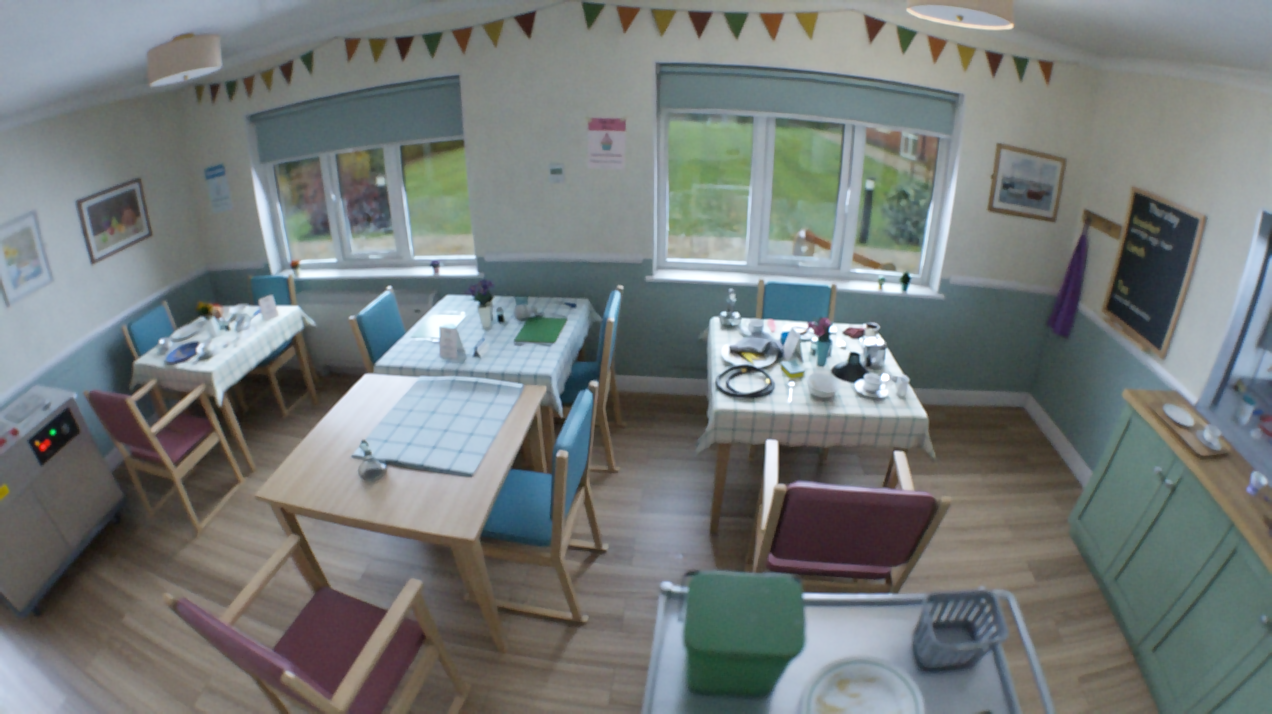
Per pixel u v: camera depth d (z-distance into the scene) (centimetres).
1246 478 117.8
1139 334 211.1
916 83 249.6
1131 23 127.1
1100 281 247.9
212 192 323.6
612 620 205.9
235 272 355.7
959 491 264.2
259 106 289.8
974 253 290.9
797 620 86.8
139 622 166.3
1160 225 188.6
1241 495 111.2
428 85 283.7
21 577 133.2
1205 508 124.4
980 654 91.0
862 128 280.4
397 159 319.5
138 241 277.7
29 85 119.3
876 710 83.8
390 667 135.2
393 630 125.9
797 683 93.5
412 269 347.2
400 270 346.6
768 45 252.7
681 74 272.9
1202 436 143.4
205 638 108.0
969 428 316.2
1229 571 103.9
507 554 190.6
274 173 331.9
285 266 365.4
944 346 323.0
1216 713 85.1
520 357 250.7
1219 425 150.1
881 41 241.6
